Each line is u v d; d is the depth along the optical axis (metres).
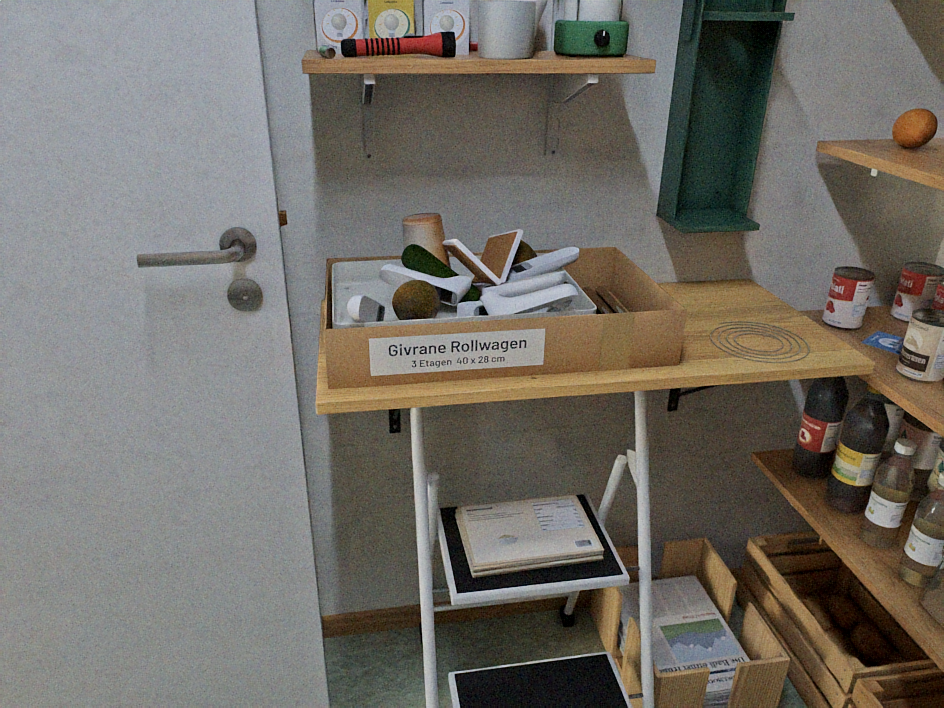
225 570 1.302
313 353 1.430
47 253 1.014
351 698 1.588
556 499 1.439
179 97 0.964
